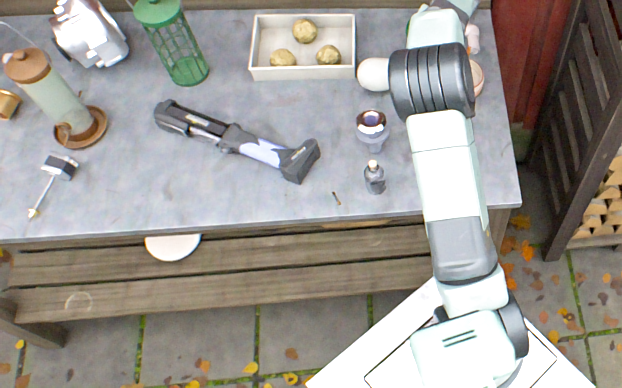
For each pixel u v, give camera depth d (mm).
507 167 1252
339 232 1682
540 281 2021
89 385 1528
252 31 1278
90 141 1047
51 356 1536
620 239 2054
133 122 1102
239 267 1562
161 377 1590
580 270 2079
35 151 1022
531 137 2134
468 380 503
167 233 1037
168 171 1071
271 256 1599
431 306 1202
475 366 500
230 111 1166
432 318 956
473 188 731
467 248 741
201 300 1493
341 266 1633
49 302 1388
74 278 1434
